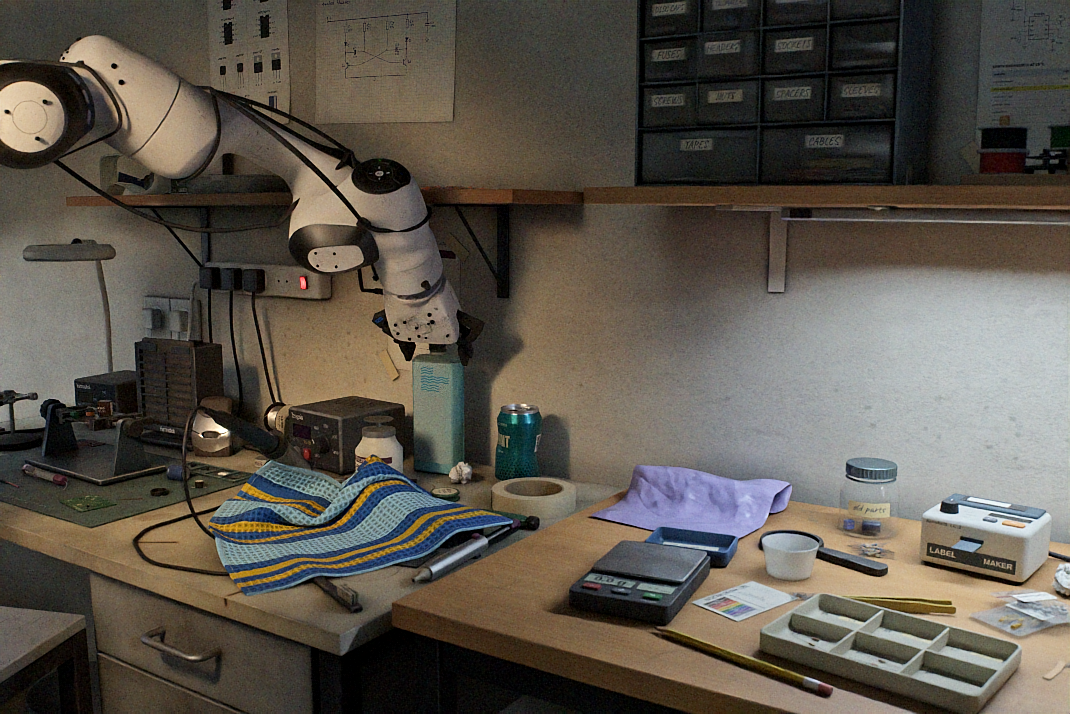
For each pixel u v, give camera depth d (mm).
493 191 1294
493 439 1574
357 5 1617
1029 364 1139
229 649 1043
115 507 1305
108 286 2078
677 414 1395
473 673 933
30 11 2123
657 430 1415
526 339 1517
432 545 1138
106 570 1123
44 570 2361
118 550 1147
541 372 1510
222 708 1063
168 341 1641
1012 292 1140
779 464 1322
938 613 925
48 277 2198
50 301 2205
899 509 1242
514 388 1541
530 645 867
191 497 1357
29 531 1210
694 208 1343
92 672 1893
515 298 1519
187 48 1856
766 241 1294
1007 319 1146
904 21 1005
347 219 1226
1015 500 1165
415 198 1233
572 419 1490
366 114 1634
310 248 1231
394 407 1549
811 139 1069
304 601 1003
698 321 1360
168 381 1646
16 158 961
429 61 1551
